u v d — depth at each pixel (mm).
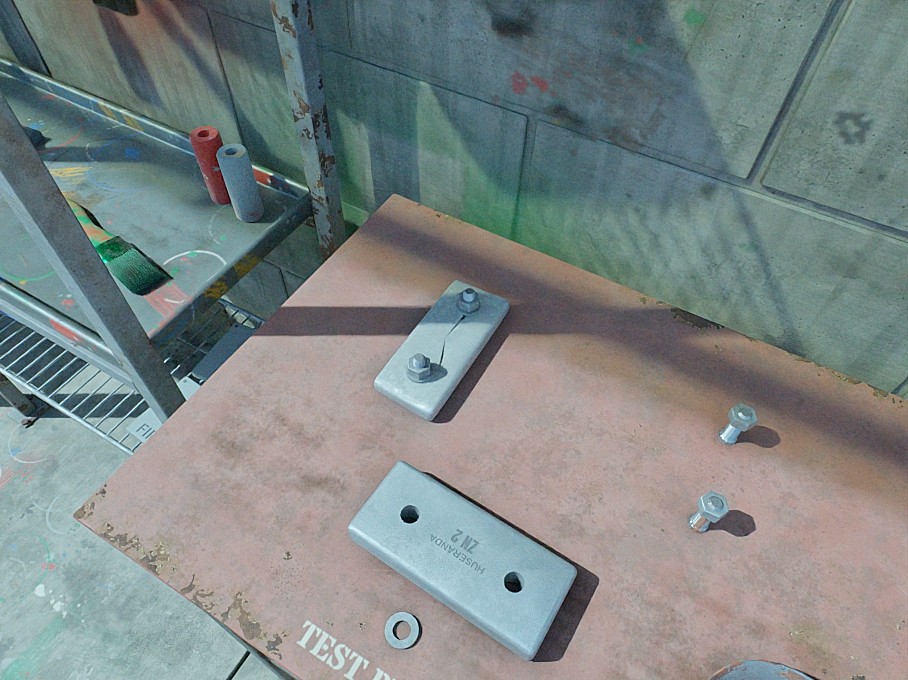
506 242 684
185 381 1126
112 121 968
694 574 466
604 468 518
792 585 463
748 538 484
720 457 527
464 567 441
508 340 600
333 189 815
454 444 529
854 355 642
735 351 597
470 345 571
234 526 481
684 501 502
